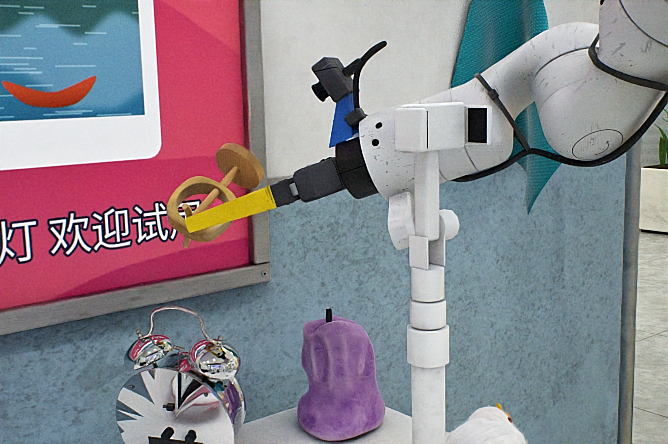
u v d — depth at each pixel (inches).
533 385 50.88
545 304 50.77
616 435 57.57
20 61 29.37
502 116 25.34
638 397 113.84
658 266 192.26
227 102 34.87
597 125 23.59
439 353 23.25
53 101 30.26
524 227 48.66
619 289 55.81
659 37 21.36
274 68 36.48
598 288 54.21
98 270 32.06
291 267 38.19
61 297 31.24
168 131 33.30
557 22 48.62
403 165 25.84
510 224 47.82
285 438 33.42
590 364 54.58
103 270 32.19
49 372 31.47
